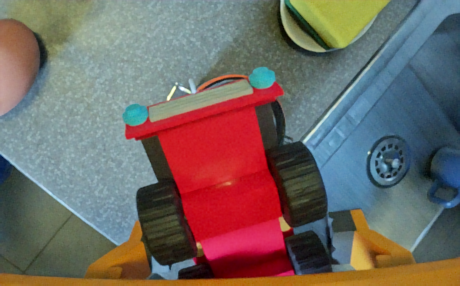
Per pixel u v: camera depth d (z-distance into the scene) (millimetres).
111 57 325
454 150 616
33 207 1176
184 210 135
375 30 391
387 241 143
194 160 137
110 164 339
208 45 346
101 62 323
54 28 307
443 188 635
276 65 367
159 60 336
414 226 662
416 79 613
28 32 266
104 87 327
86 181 335
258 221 145
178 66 342
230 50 352
